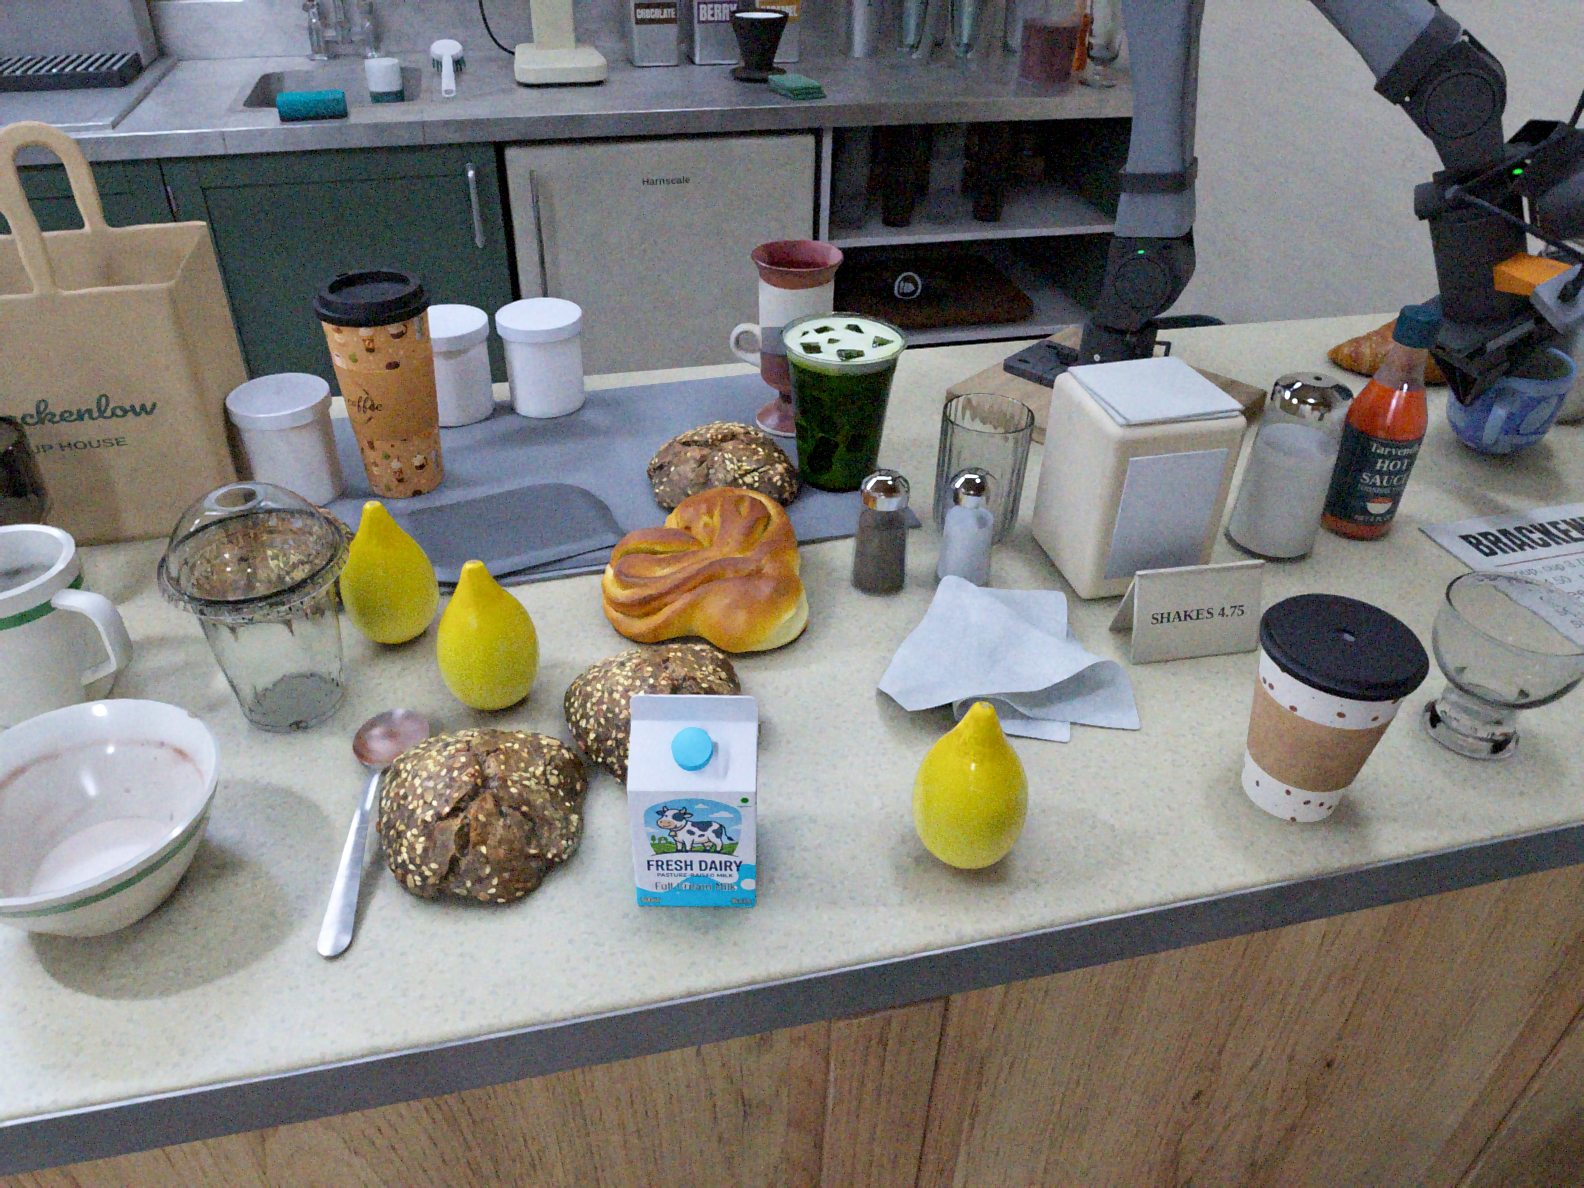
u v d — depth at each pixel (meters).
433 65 2.242
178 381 0.792
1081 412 0.771
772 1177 0.665
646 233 2.165
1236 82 2.028
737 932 0.574
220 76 2.206
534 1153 0.594
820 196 2.221
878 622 0.787
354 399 0.848
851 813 0.641
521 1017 0.532
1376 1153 0.858
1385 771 0.676
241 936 0.565
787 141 2.130
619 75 2.255
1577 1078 0.853
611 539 0.845
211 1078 0.504
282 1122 0.527
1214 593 0.749
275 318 2.095
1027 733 0.696
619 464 0.951
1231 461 0.766
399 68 2.225
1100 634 0.780
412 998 0.539
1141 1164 0.770
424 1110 0.552
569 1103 0.576
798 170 2.164
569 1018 0.536
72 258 0.852
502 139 1.988
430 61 2.342
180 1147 0.526
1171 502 0.772
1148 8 0.853
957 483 0.779
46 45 2.140
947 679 0.714
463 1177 0.592
